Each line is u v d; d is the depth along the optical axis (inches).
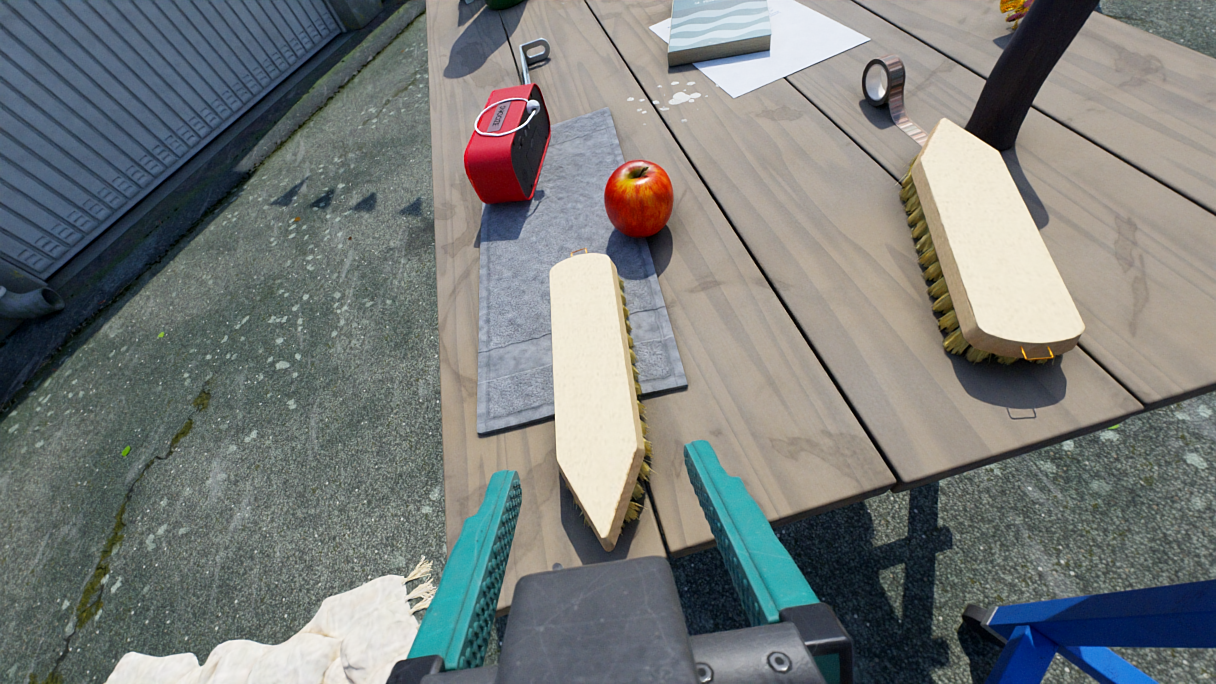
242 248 79.26
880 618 32.17
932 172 14.20
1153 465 33.42
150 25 94.86
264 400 57.74
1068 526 32.60
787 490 11.36
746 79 21.57
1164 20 58.52
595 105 23.47
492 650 36.57
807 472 11.49
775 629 3.72
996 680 23.57
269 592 43.51
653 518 11.72
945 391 11.79
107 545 50.91
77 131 88.26
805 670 3.36
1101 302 12.15
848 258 14.73
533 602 3.29
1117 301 12.07
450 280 18.55
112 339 72.92
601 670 2.69
